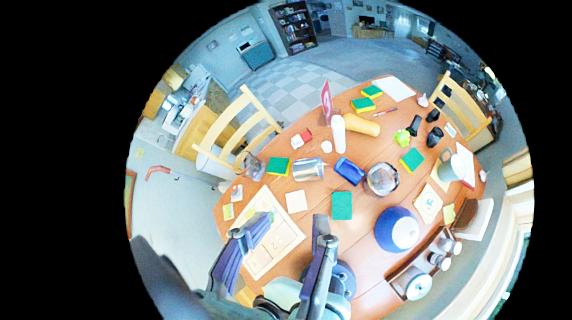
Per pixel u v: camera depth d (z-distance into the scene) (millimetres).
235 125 1145
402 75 1275
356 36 1675
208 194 927
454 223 305
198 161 730
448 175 283
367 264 346
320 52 1641
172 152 509
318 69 1484
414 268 298
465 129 597
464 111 481
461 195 321
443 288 259
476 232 190
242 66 1620
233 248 50
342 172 351
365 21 979
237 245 55
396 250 283
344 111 429
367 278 339
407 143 379
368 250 352
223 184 729
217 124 390
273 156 439
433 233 326
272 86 1555
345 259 358
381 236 308
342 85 1344
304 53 1718
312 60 1583
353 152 400
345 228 371
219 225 439
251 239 69
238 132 512
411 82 1234
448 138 357
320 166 400
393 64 1346
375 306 316
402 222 267
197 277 376
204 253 554
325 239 65
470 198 310
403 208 316
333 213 358
